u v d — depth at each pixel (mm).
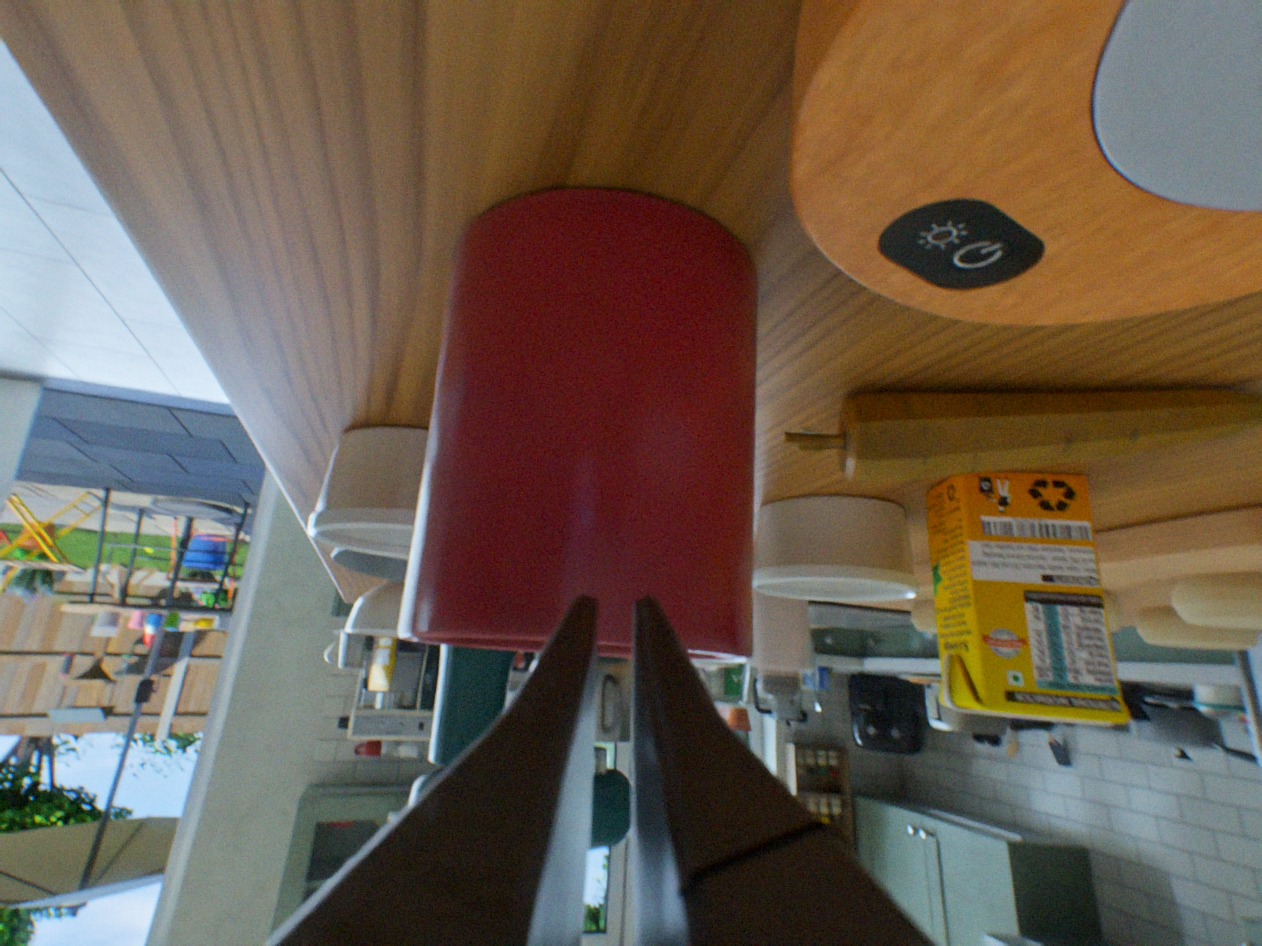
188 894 2479
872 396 241
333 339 235
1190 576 427
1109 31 93
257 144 151
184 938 2454
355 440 317
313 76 133
